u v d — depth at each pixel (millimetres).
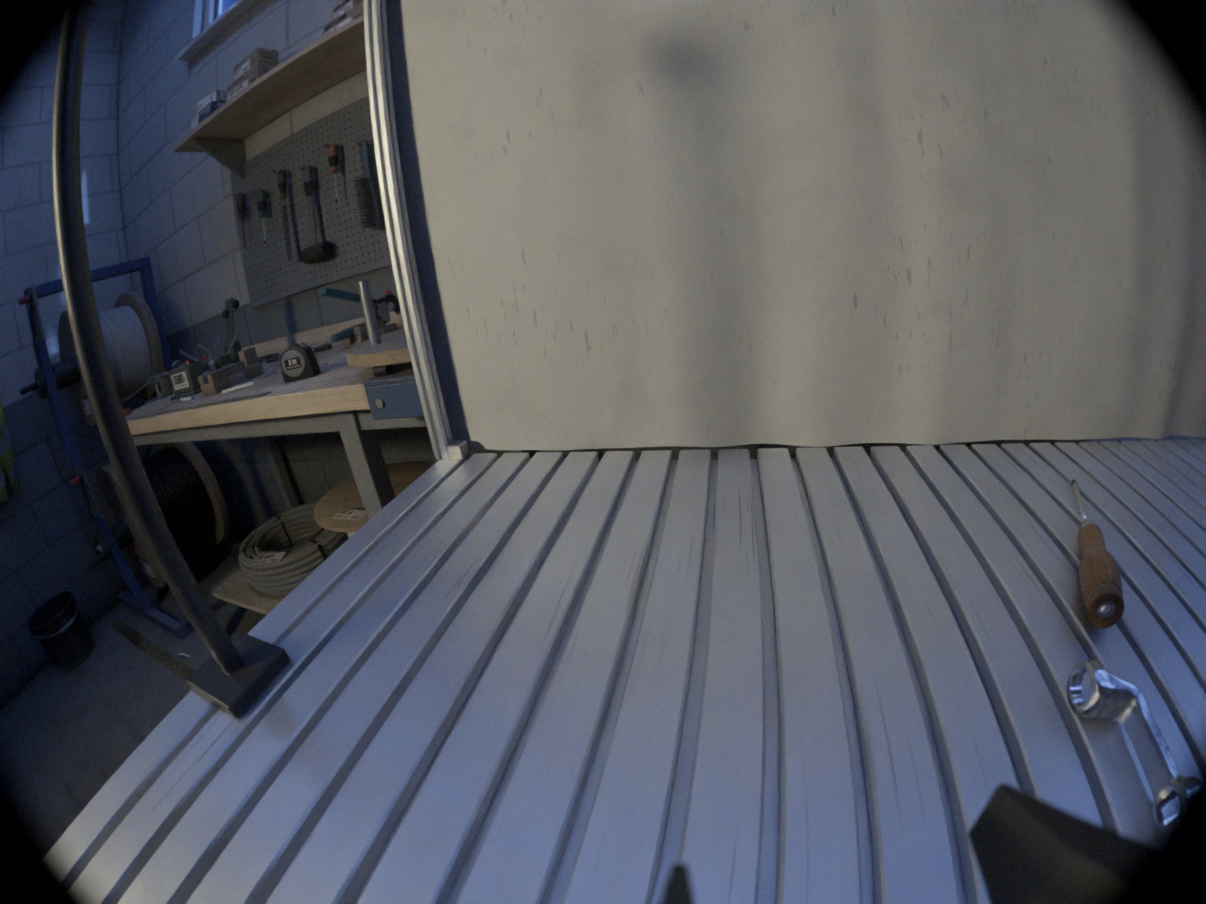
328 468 1724
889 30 285
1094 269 308
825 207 375
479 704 230
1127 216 264
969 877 99
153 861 107
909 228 364
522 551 365
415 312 492
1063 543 250
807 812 150
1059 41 216
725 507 387
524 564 348
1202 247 227
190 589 211
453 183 451
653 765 187
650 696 225
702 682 242
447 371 548
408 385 599
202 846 127
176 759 172
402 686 250
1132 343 315
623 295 462
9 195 804
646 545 353
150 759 166
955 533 296
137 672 1151
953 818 131
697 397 484
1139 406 337
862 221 373
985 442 507
